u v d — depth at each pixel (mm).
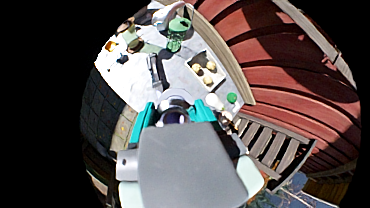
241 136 1014
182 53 299
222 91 556
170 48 223
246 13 86
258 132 1224
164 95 98
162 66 273
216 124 85
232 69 460
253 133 795
